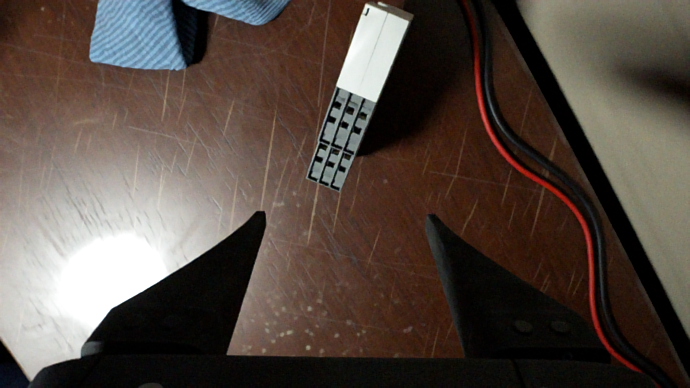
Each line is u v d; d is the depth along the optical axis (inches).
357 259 12.84
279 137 12.43
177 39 11.36
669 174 9.88
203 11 12.03
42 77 12.54
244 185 12.69
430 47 11.86
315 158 9.90
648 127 9.68
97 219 13.09
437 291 12.85
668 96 8.50
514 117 12.01
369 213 12.62
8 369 52.19
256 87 12.26
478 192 12.36
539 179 12.06
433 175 12.36
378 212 12.60
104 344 3.55
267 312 13.23
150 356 3.21
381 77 8.47
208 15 12.04
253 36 12.06
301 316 13.19
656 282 13.61
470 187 12.35
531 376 3.09
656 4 7.49
